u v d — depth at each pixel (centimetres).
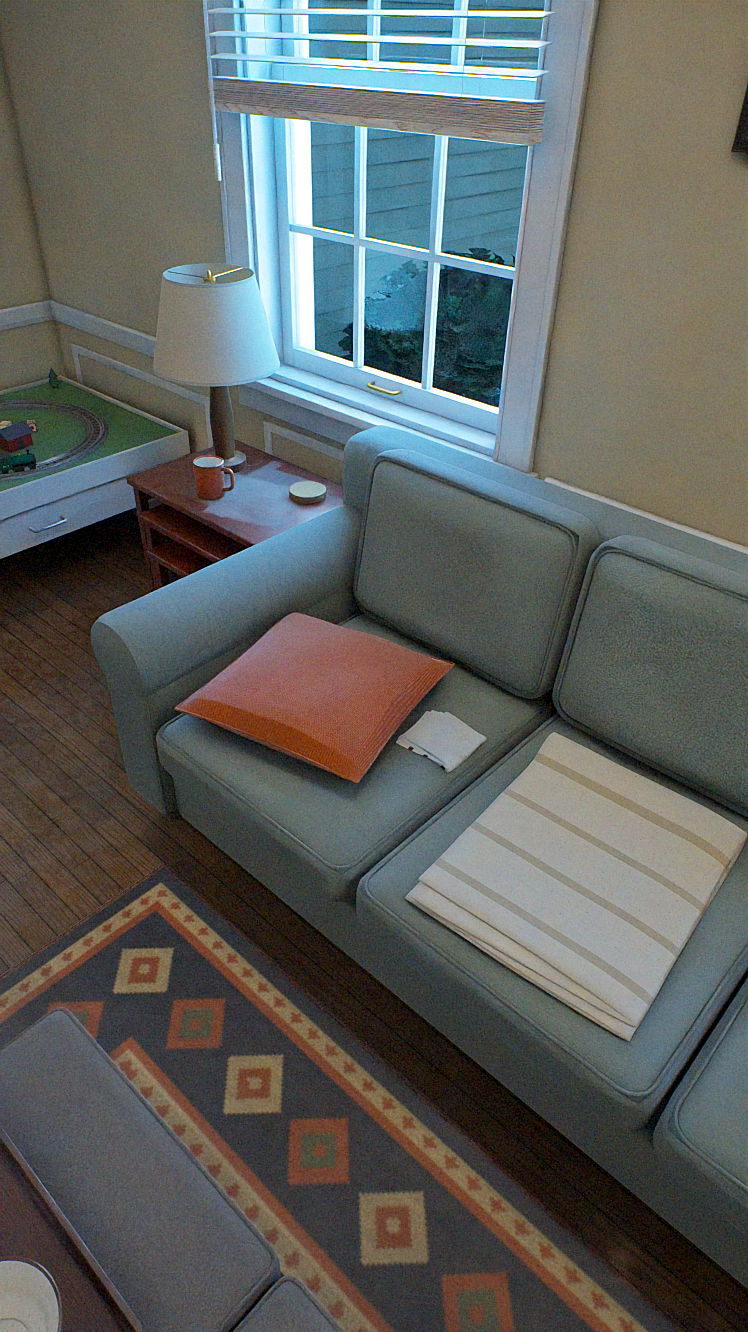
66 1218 101.7
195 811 190.6
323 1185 147.4
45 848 206.8
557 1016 126.0
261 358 220.1
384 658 176.6
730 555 161.3
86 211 284.7
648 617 153.9
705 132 150.2
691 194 156.1
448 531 178.5
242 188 229.5
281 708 163.7
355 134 209.4
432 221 205.3
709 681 150.9
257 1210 144.2
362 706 165.0
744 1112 115.1
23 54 271.1
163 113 239.9
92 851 206.3
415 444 201.3
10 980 177.7
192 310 209.3
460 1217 143.8
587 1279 137.0
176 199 251.8
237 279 226.8
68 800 219.6
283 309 252.3
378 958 160.4
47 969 179.9
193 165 240.8
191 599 179.7
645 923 135.8
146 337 290.1
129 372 308.7
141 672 171.1
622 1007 124.3
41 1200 105.7
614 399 184.2
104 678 260.4
